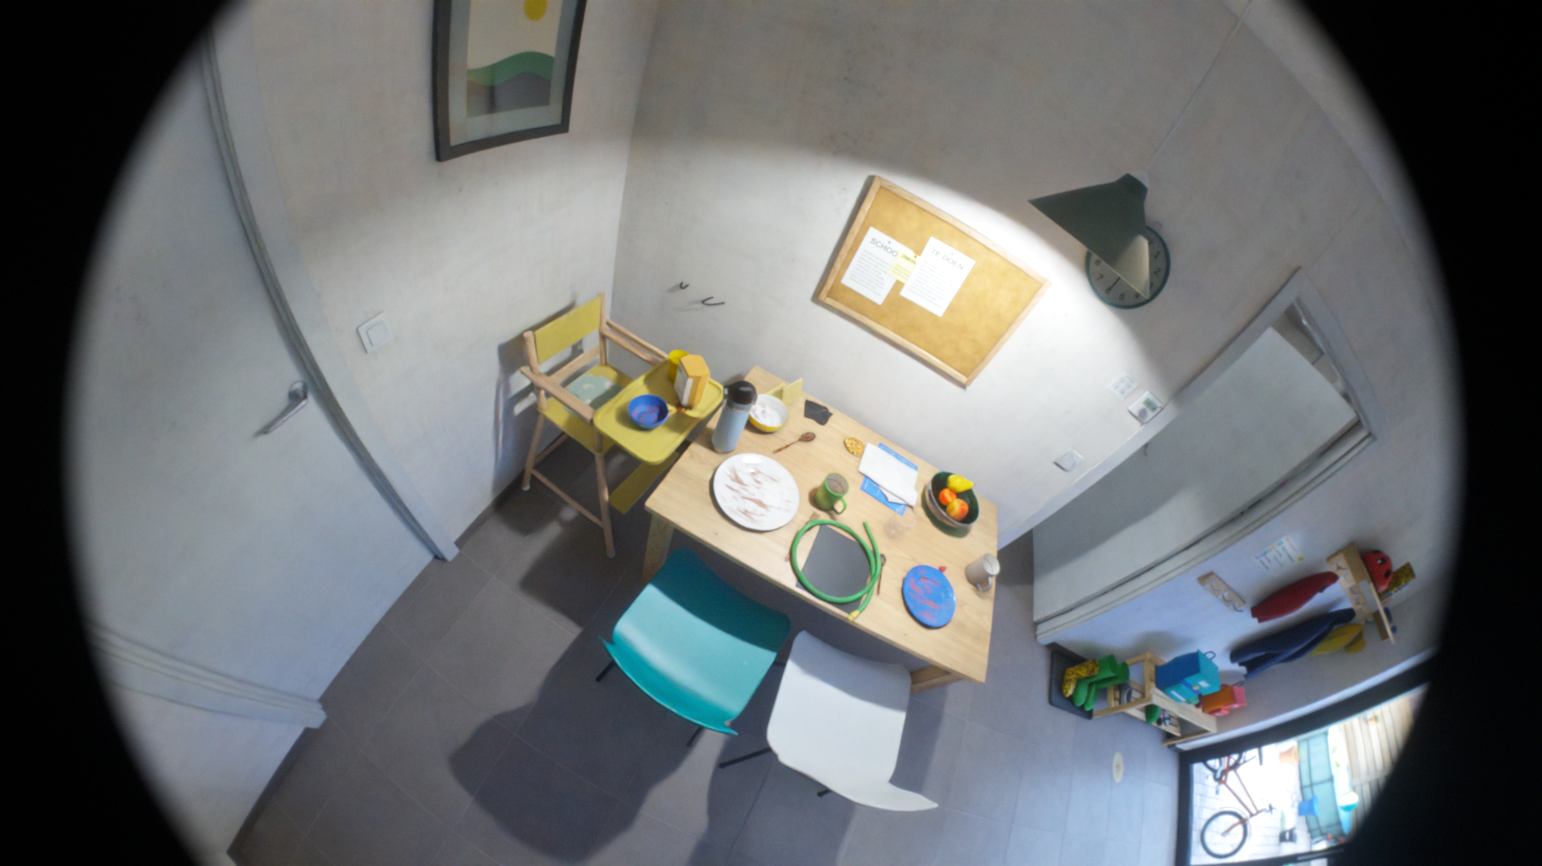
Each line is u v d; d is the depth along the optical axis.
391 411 0.895
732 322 1.570
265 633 0.653
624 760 1.247
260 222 0.351
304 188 0.405
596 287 1.567
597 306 1.369
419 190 0.650
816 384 1.608
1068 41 0.569
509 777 1.067
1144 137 0.629
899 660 1.821
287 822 0.571
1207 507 1.322
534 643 1.397
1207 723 1.517
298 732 0.754
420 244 0.737
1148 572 1.566
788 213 1.202
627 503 1.562
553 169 0.985
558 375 1.382
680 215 1.340
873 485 1.412
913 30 0.710
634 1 0.759
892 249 1.139
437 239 0.775
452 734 1.077
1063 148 0.757
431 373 0.984
